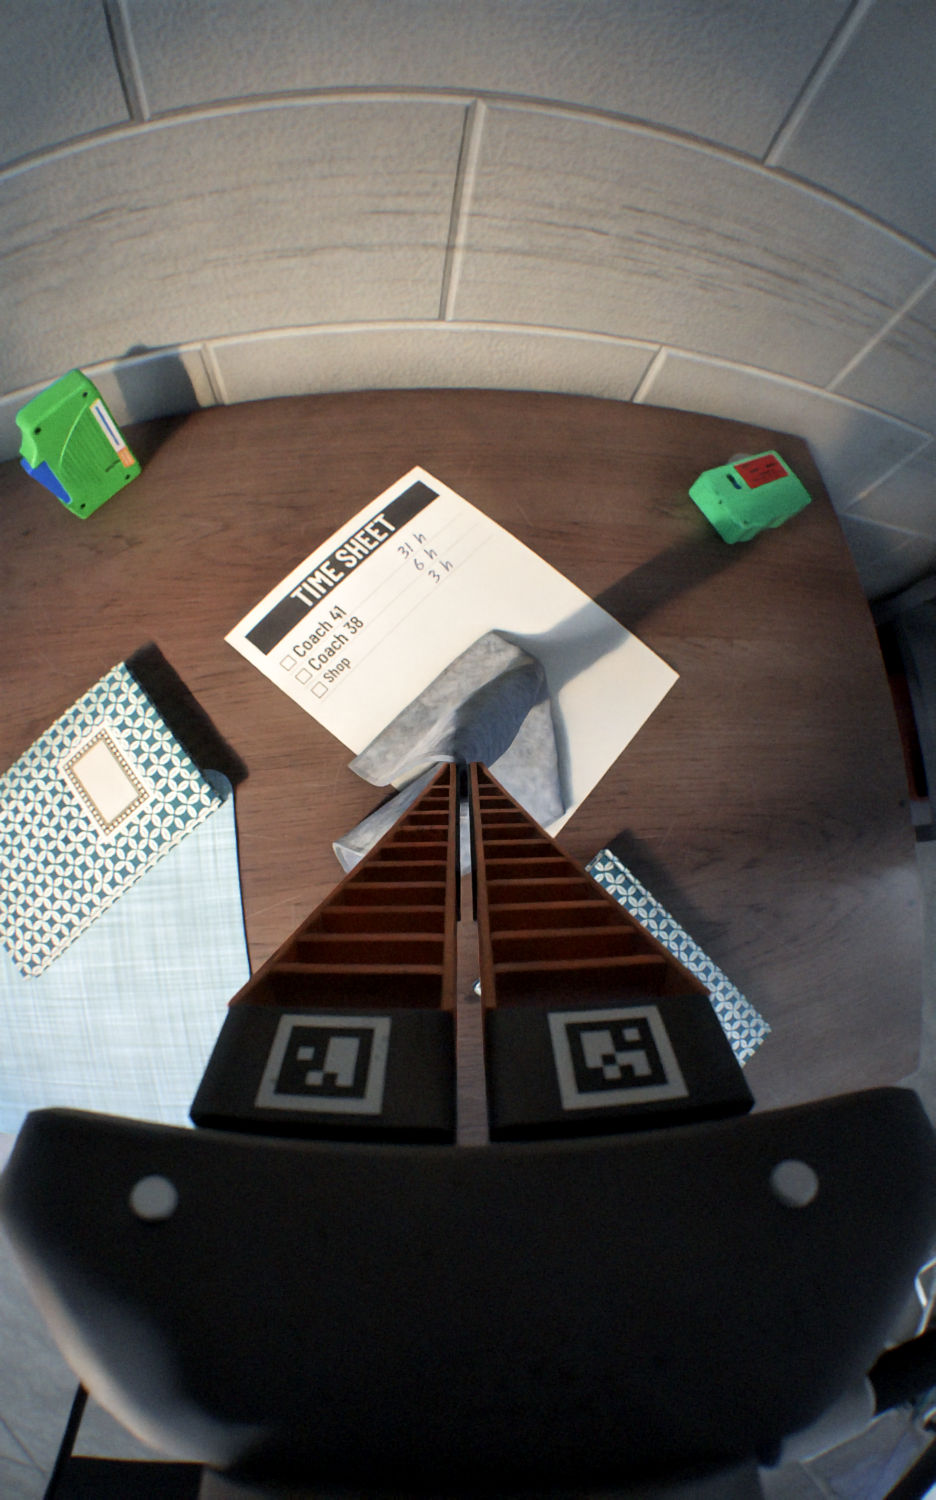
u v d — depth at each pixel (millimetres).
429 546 403
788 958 408
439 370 406
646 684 412
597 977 96
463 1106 366
